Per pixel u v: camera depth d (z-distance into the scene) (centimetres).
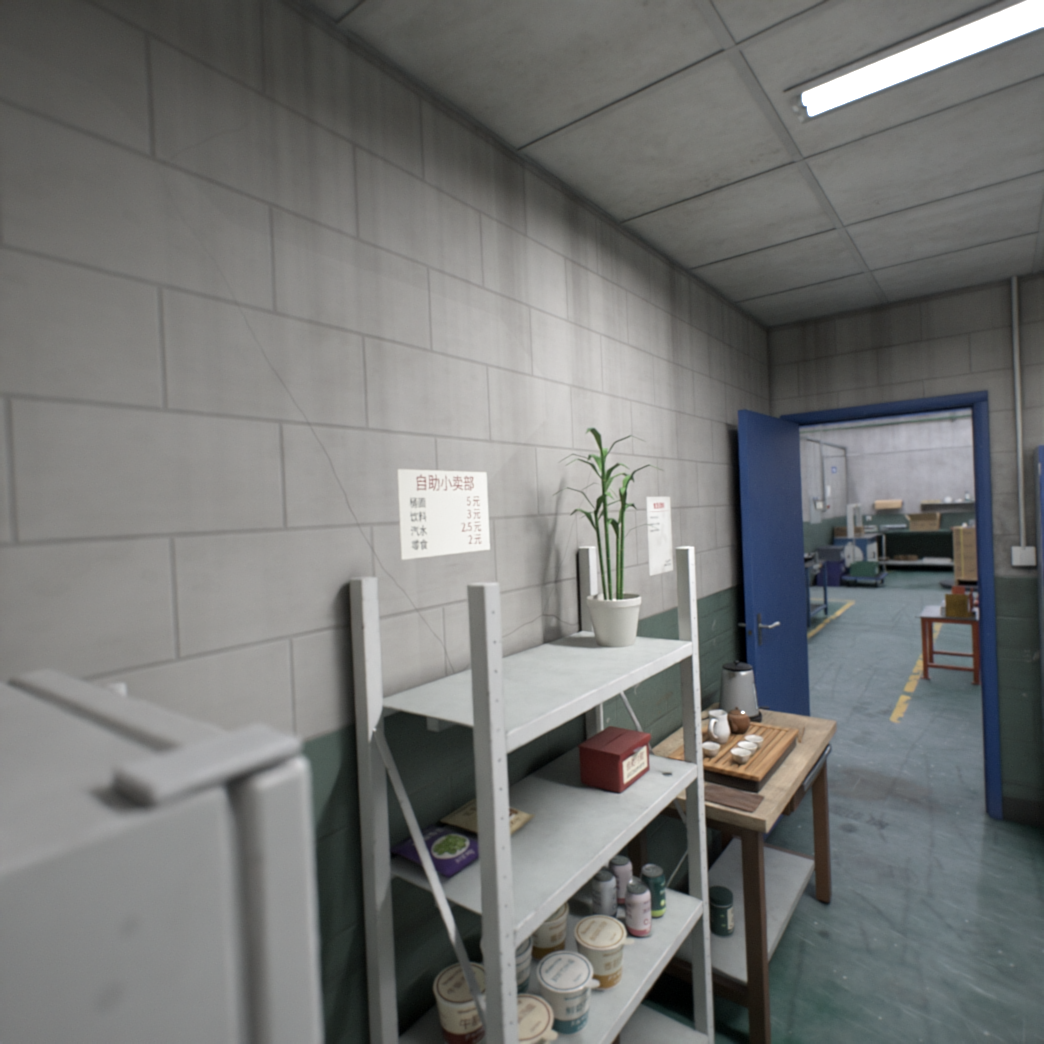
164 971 37.1
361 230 132.0
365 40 132.5
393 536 136.7
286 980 43.2
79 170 91.4
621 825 141.7
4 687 67.5
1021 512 297.1
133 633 95.3
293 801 44.0
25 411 85.5
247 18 112.9
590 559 192.3
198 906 38.7
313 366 121.8
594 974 142.5
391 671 135.2
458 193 156.5
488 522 162.1
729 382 312.1
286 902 43.4
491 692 104.8
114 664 93.2
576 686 134.2
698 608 272.2
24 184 86.1
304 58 122.1
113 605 93.3
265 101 115.3
